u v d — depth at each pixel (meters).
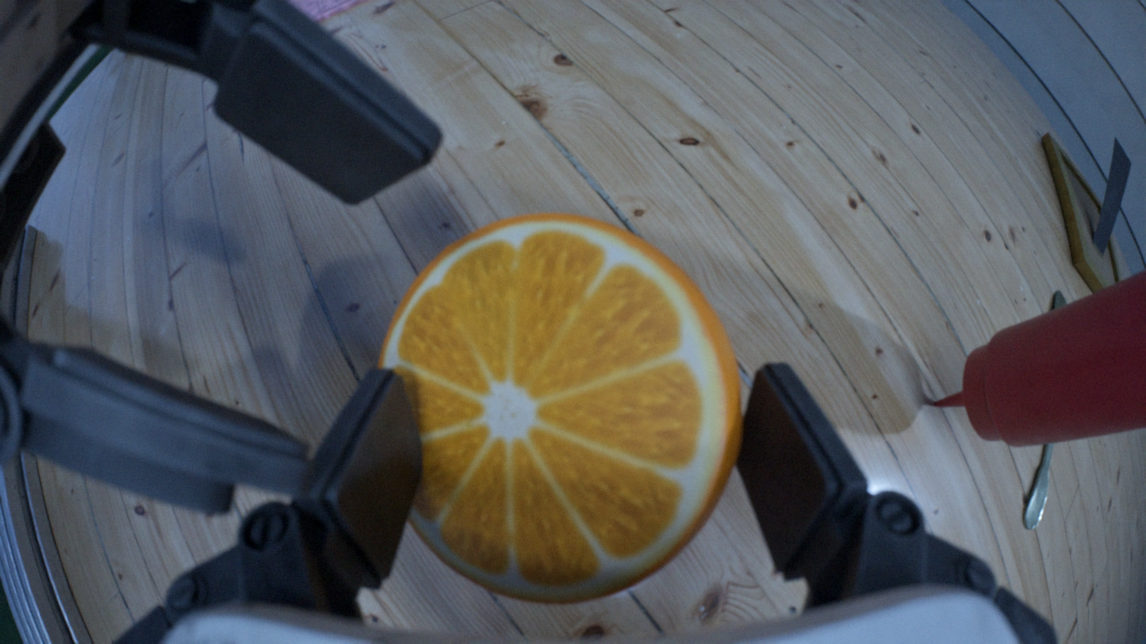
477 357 0.097
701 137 0.196
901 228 0.192
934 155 0.214
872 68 0.233
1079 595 0.135
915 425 0.165
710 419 0.077
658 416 0.080
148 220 0.172
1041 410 0.089
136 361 0.151
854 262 0.184
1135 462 0.166
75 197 0.176
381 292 0.167
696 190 0.187
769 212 0.187
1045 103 0.329
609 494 0.083
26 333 0.143
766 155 0.196
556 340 0.090
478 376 0.097
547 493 0.088
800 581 0.146
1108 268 0.208
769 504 0.081
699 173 0.190
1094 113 0.239
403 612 0.137
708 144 0.195
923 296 0.183
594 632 0.139
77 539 0.119
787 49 0.225
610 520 0.082
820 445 0.066
